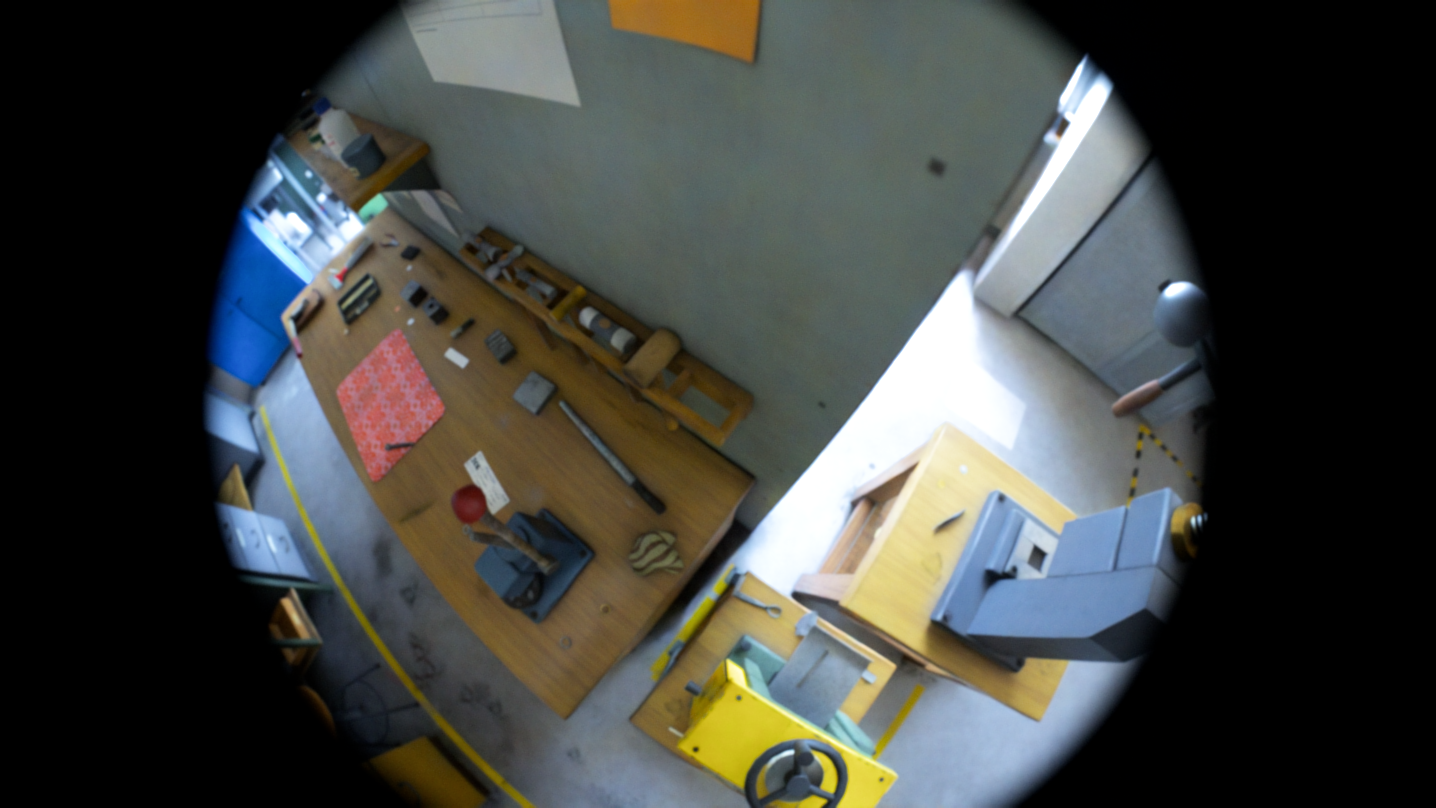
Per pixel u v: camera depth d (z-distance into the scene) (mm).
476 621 711
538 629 711
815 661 617
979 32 98
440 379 939
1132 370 1648
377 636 1416
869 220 210
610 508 812
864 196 199
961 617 743
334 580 1508
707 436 506
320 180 2447
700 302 413
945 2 96
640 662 1437
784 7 134
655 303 483
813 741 407
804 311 318
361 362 967
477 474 840
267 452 1787
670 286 425
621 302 548
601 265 491
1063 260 1627
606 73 226
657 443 866
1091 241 1397
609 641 705
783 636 791
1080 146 1105
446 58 295
